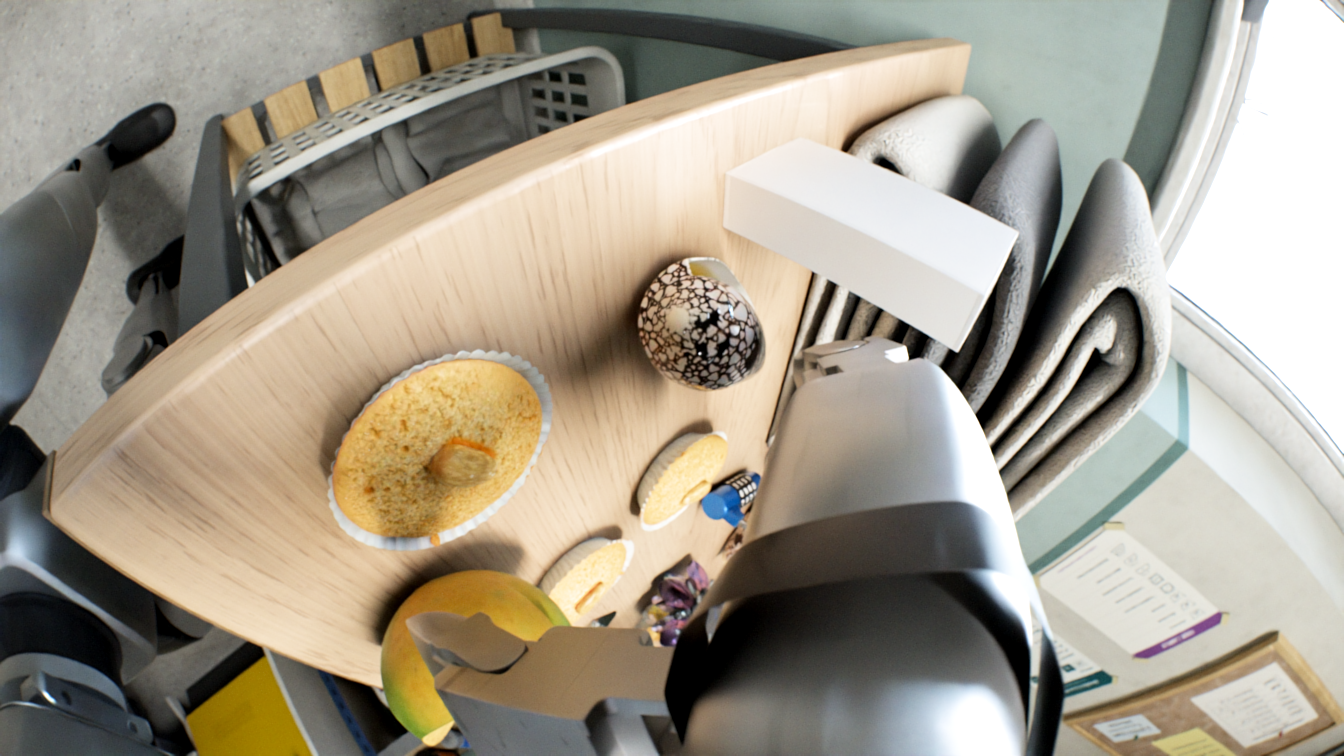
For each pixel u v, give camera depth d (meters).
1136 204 0.174
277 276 0.096
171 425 0.073
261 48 0.508
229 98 0.514
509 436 0.137
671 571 0.428
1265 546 0.241
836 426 0.069
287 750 0.796
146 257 0.520
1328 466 0.196
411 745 0.962
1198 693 0.341
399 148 0.686
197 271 0.163
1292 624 0.185
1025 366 0.220
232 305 0.090
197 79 0.453
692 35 0.468
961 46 0.301
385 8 0.621
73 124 0.306
